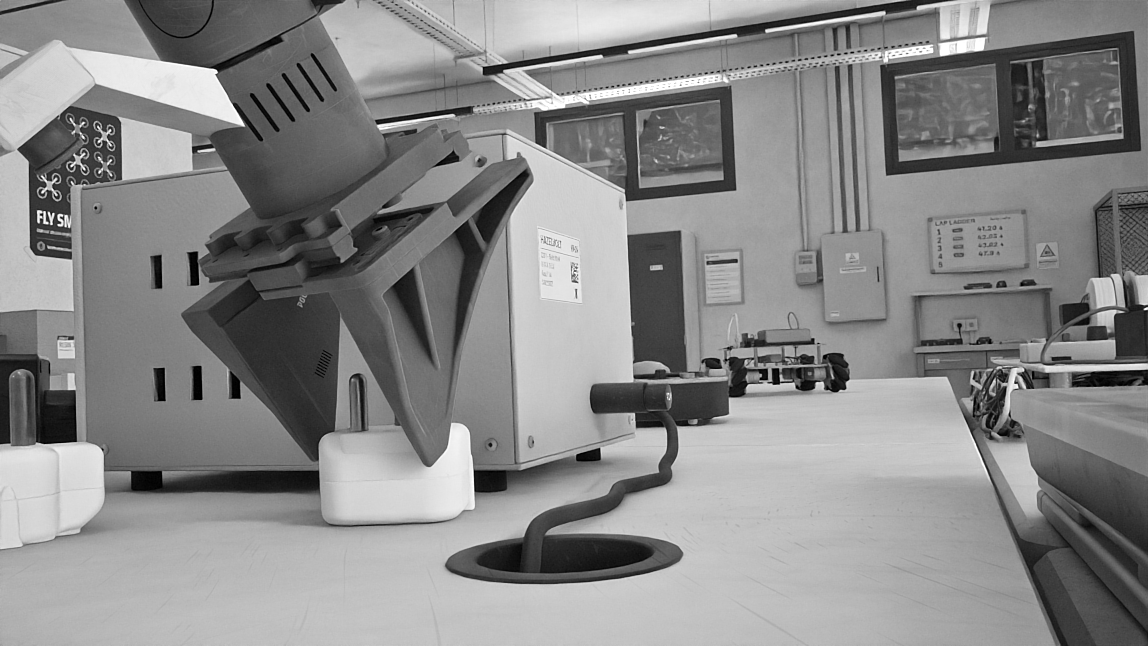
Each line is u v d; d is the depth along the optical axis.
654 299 7.893
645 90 8.258
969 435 0.666
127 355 0.522
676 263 7.829
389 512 0.372
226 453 0.499
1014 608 0.217
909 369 7.658
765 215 8.063
